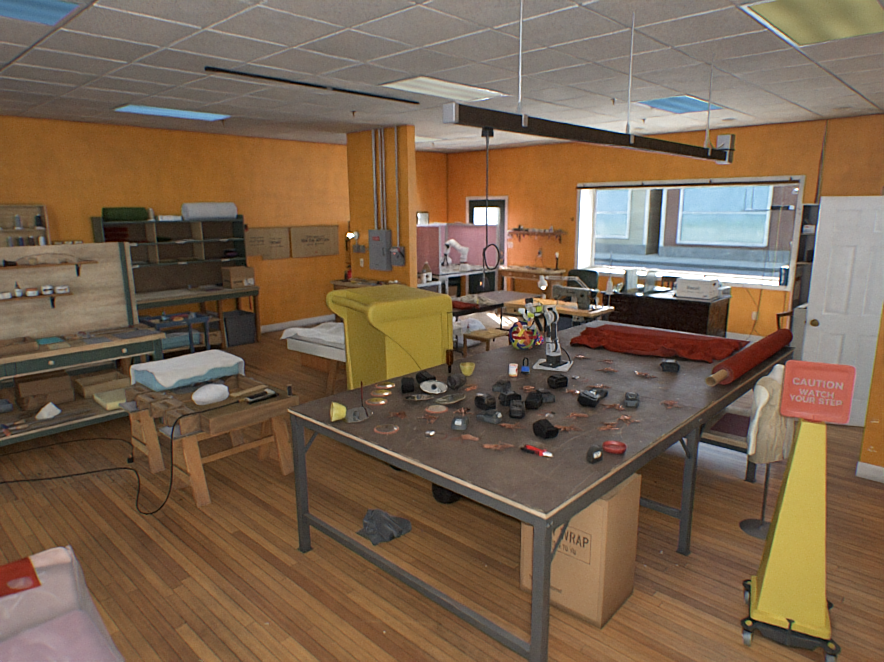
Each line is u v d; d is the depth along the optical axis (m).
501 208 11.169
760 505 3.904
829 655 2.512
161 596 3.031
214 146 8.444
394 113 6.803
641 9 3.248
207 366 4.636
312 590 3.071
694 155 4.120
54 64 4.377
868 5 3.211
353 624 2.819
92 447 4.936
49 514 3.855
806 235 7.649
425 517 3.786
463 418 2.945
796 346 5.669
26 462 4.651
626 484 2.948
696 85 5.331
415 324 4.318
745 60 4.419
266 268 9.313
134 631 2.781
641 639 2.707
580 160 9.889
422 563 3.298
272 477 4.364
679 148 3.924
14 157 6.780
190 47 3.949
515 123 2.630
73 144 7.185
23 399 5.051
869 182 7.261
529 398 3.217
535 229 10.537
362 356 4.657
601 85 5.301
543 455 2.613
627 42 3.905
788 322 7.630
